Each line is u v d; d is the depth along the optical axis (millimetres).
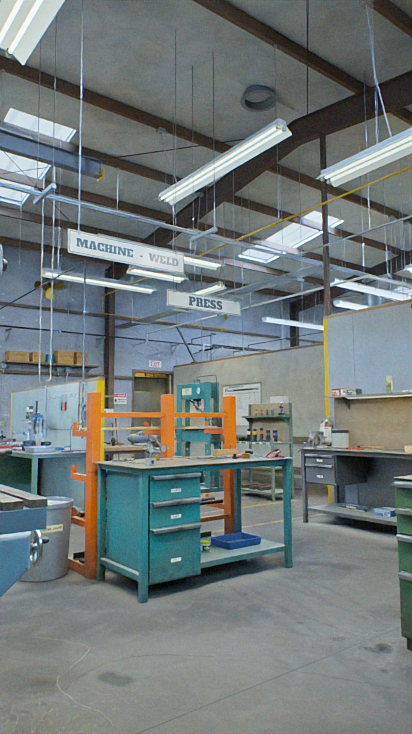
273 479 8192
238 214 10881
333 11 5685
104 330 12482
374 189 10404
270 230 11719
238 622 3261
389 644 2925
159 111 7689
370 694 2393
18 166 8779
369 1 5202
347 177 5566
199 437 9573
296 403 10142
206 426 5372
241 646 2913
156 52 6643
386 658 2753
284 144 8122
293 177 9445
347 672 2604
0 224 10398
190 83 7209
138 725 2162
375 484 6472
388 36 6033
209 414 5047
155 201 10092
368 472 6559
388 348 6430
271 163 8346
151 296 13317
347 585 3977
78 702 2343
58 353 11436
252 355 11200
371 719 2193
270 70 6913
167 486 3815
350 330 6890
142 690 2444
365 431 6579
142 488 3682
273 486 8180
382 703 2316
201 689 2449
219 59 6752
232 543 4347
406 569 2836
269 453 4557
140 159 8765
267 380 10802
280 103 7759
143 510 3672
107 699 2367
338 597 3708
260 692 2418
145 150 8544
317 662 2714
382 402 6411
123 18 6078
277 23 5955
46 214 10190
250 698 2366
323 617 3334
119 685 2492
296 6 5651
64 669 2657
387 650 2849
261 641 2977
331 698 2361
